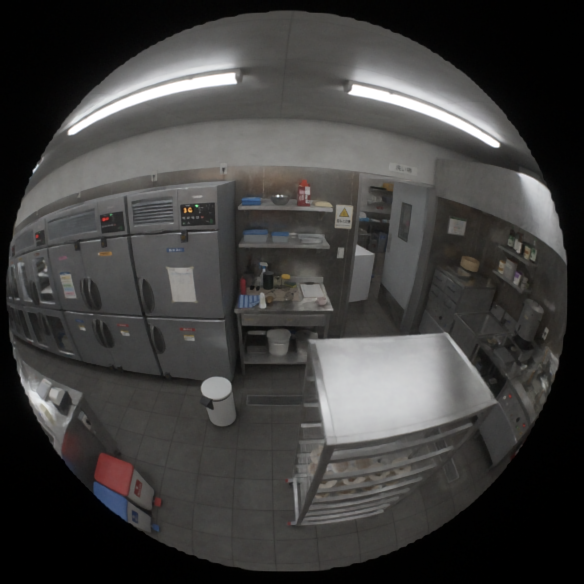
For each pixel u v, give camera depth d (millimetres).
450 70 437
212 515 1261
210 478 1588
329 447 579
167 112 1517
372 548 903
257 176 2406
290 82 1115
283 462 1799
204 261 1893
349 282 2960
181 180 2365
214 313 2094
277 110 1842
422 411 647
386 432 594
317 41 565
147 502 1119
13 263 1651
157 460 1637
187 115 1754
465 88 549
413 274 3175
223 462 1751
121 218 1690
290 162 2356
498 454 1178
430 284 3021
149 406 2175
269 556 924
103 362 2339
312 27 436
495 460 1173
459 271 2599
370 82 961
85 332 2153
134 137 2071
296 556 931
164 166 2277
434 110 1037
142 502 1046
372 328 3633
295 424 2175
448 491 1263
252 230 2540
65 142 1102
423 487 1408
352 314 3977
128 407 2099
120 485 940
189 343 2224
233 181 2304
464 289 2330
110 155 2115
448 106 938
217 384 2031
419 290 3049
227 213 2118
